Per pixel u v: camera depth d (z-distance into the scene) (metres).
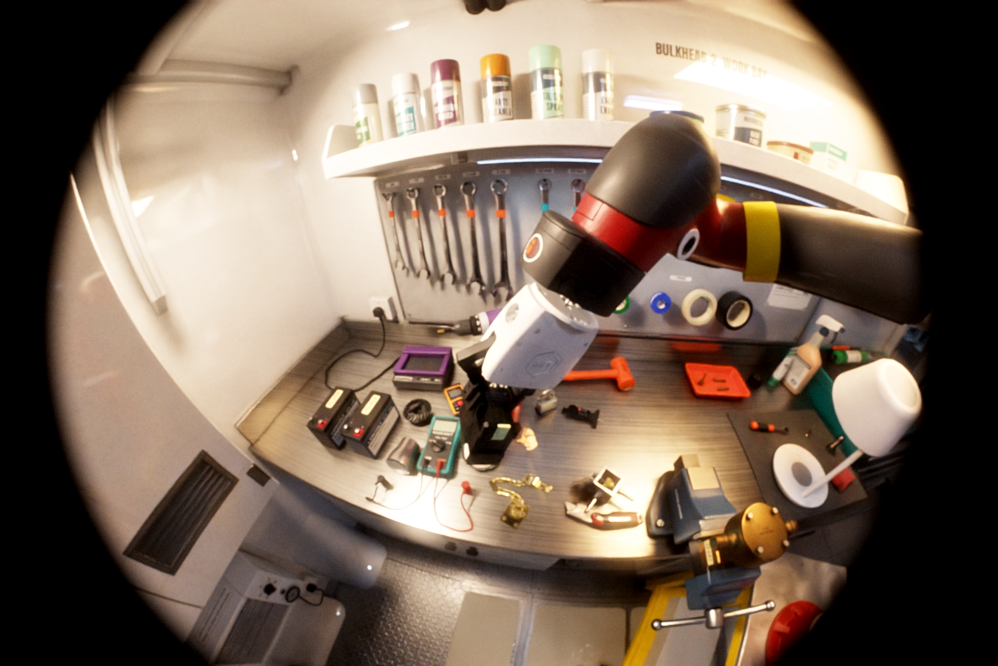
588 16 0.325
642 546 0.351
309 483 0.495
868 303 0.095
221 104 0.352
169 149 0.274
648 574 0.782
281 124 0.553
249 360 0.595
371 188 0.675
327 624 0.619
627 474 0.486
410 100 0.436
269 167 0.568
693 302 0.639
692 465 0.397
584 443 0.572
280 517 0.627
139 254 0.251
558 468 0.526
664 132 0.129
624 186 0.152
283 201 0.651
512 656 0.578
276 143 0.564
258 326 0.624
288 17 0.250
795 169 0.254
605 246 0.174
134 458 0.157
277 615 0.373
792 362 0.553
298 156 0.636
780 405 0.526
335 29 0.356
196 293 0.426
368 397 0.622
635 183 0.146
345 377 0.826
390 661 0.540
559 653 0.568
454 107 0.421
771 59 0.233
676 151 0.126
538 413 0.656
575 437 0.589
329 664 0.475
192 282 0.413
